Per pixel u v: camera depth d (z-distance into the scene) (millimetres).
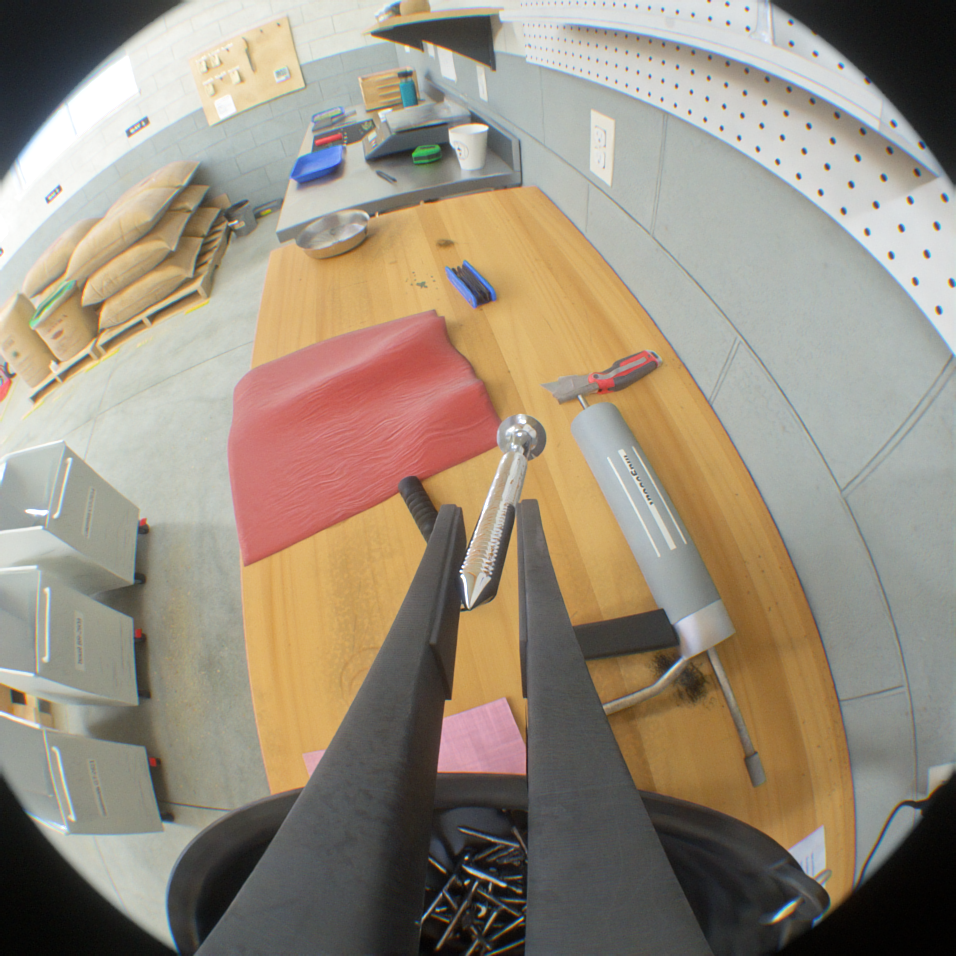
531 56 508
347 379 552
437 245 731
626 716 355
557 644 59
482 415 521
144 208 1720
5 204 1308
